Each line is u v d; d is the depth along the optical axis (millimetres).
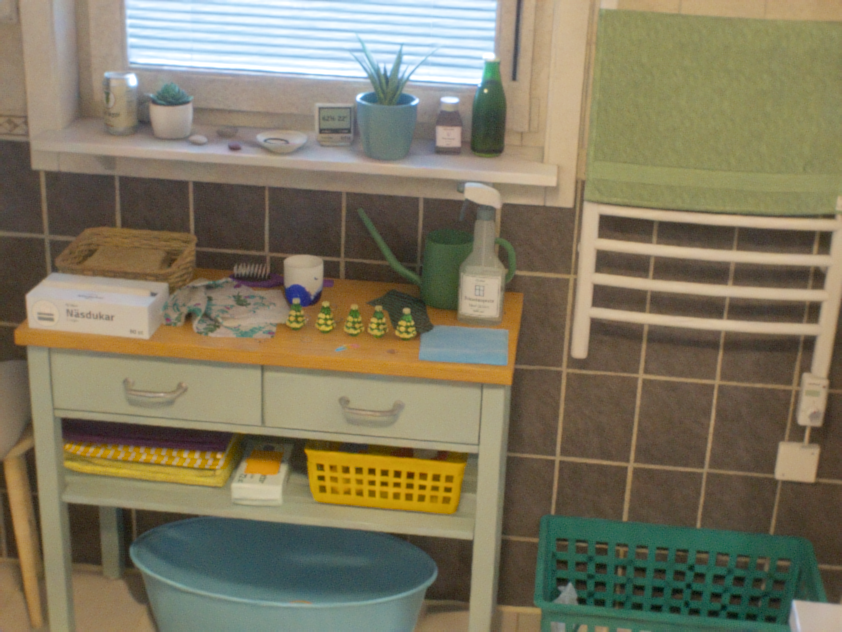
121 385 2568
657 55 2471
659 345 2798
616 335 2800
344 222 2774
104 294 2531
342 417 2541
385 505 2671
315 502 2705
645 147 2537
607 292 2767
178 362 2536
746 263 2711
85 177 2800
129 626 2969
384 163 2624
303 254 2810
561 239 2736
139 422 2598
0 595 3056
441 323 2624
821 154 2508
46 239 2863
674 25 2446
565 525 2962
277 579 3063
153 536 2948
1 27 2700
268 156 2641
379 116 2595
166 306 2579
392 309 2667
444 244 2738
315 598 3065
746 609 2974
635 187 2570
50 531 2705
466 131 2782
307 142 2736
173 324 2563
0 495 3117
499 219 2735
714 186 2545
